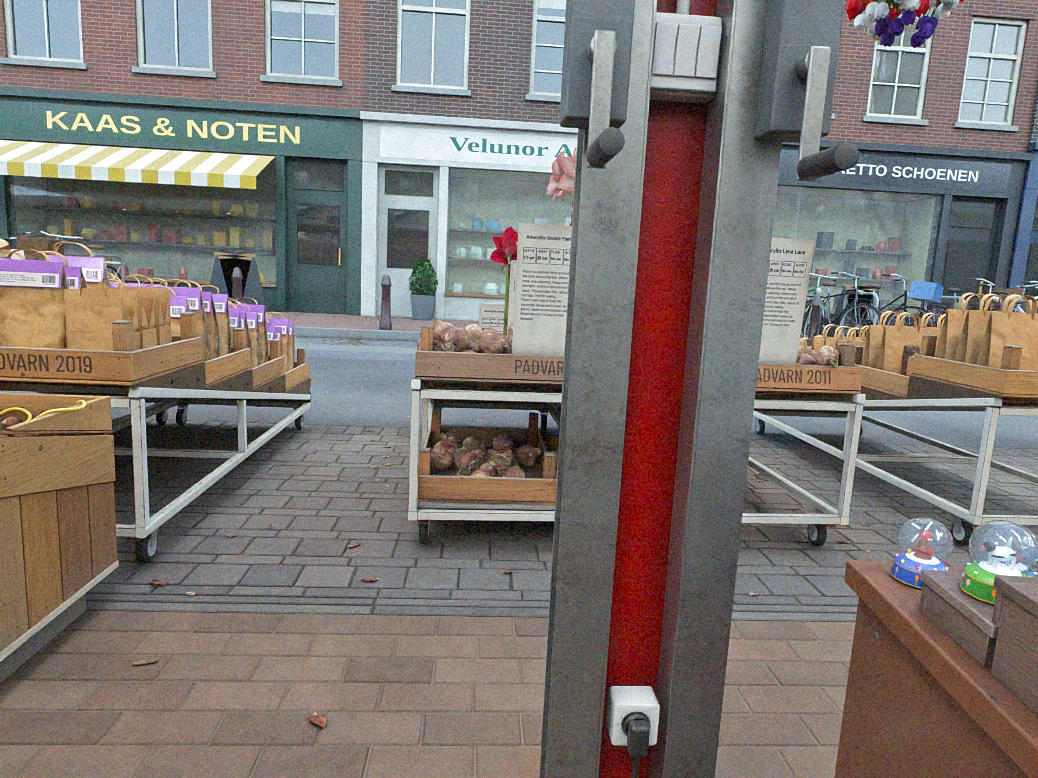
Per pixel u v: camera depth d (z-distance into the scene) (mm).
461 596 1989
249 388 2874
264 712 1433
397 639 1743
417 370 2181
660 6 836
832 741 1426
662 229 880
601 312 821
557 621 883
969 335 2592
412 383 2168
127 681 1515
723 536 878
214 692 1486
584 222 803
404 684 1549
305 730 1379
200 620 1788
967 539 2556
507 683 1575
